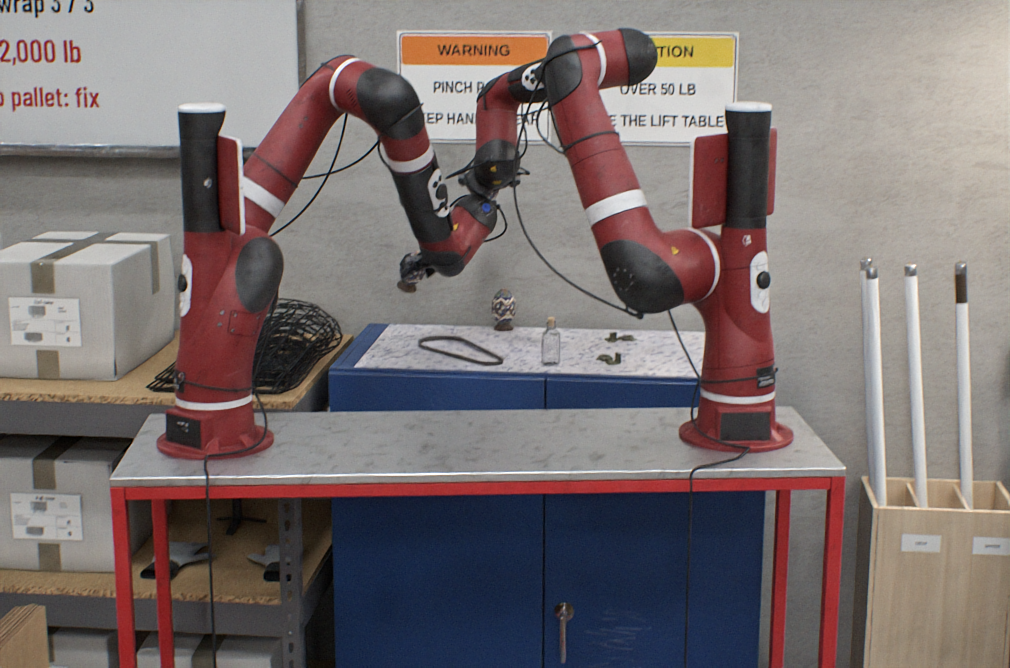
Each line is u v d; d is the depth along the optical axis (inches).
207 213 104.23
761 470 103.82
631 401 123.27
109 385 124.73
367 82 111.15
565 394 123.75
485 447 108.50
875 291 131.54
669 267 103.76
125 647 104.33
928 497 141.60
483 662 129.80
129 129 142.38
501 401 124.47
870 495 136.95
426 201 116.36
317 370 129.68
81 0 140.16
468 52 137.77
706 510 124.63
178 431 107.12
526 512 126.37
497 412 117.35
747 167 105.41
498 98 121.16
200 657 128.45
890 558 134.73
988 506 141.17
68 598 125.93
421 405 125.30
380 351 131.75
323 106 114.77
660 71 136.28
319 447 108.42
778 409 118.33
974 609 134.93
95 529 128.03
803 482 104.22
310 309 137.36
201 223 104.33
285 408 120.22
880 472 135.00
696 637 127.18
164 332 137.22
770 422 108.19
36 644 80.64
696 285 105.98
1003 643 135.33
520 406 124.39
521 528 126.73
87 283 124.22
